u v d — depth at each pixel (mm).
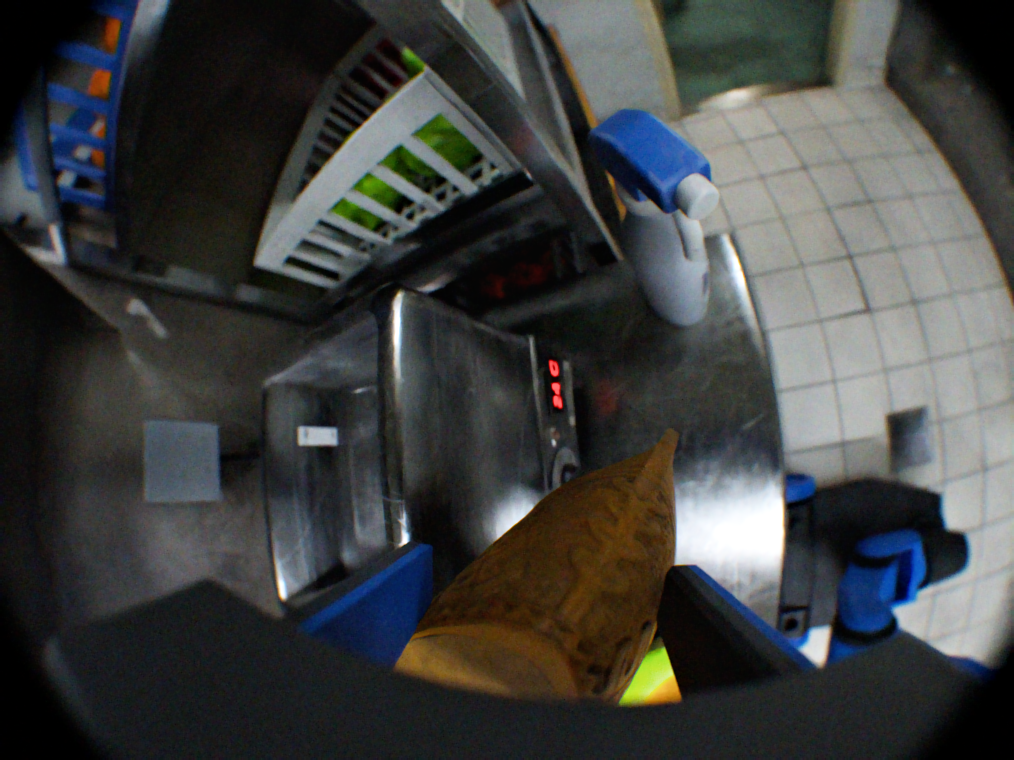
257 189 420
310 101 504
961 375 456
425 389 165
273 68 406
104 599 146
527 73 393
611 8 647
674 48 1137
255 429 400
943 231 475
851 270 741
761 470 260
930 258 530
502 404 226
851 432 719
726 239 299
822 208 796
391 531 140
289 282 480
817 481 768
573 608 58
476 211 296
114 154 98
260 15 187
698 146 1085
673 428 316
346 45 581
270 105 419
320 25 492
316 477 309
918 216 543
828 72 649
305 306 474
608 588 65
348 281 395
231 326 385
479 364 210
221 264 371
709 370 302
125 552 194
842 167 725
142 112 88
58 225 107
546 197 342
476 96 167
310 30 468
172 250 298
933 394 532
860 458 687
